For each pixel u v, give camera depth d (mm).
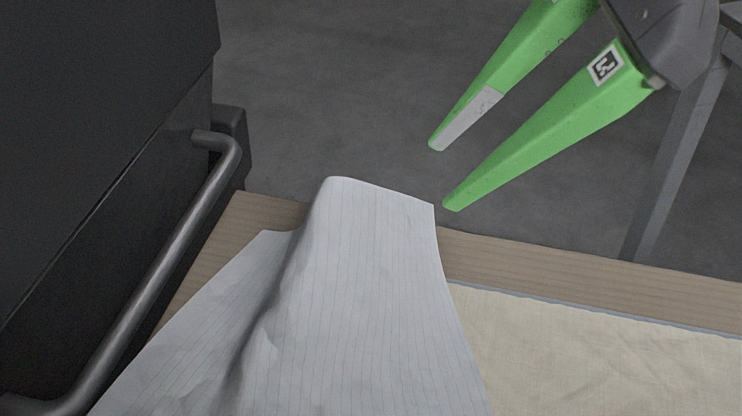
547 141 381
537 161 396
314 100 2236
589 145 2101
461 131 465
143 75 555
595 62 361
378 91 2284
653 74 336
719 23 850
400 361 478
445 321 506
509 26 2631
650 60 327
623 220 1863
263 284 524
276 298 448
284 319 438
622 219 1865
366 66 2395
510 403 466
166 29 578
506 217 1859
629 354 498
